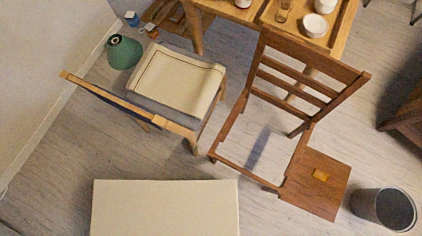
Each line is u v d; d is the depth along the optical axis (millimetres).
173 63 1102
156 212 737
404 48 1699
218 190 759
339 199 1348
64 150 1462
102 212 734
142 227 722
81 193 1379
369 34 1737
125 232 716
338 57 811
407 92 1582
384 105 1551
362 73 676
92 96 1580
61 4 1209
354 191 1371
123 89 1593
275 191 1029
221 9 876
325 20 806
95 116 1534
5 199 1366
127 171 1423
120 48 1511
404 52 1687
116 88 1596
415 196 1362
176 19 1754
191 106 1019
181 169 1428
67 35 1337
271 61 858
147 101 1068
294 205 1342
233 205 744
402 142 1469
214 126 1510
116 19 1678
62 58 1380
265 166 1432
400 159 1434
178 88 1066
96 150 1463
